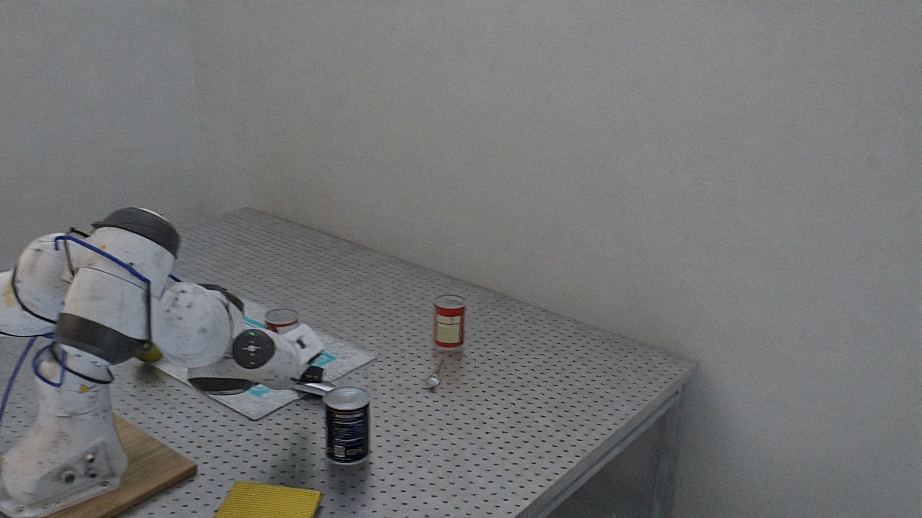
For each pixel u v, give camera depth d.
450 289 2.436
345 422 1.643
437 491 1.612
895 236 1.787
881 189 1.780
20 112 2.621
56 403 1.498
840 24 1.745
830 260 1.881
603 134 2.135
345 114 2.655
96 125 2.820
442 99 2.411
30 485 1.479
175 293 1.244
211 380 1.537
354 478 1.639
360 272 2.521
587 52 2.103
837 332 1.913
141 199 3.017
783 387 2.024
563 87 2.169
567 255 2.295
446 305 2.091
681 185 2.045
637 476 2.347
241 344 1.509
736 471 2.158
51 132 2.711
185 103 3.055
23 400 1.841
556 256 2.317
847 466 1.980
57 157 2.746
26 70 2.603
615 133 2.115
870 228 1.813
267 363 1.509
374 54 2.520
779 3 1.805
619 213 2.166
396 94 2.509
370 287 2.428
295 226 2.843
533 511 1.610
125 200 2.970
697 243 2.060
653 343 2.206
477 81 2.323
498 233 2.416
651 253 2.141
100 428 1.546
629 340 2.193
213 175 3.142
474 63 2.314
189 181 3.151
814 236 1.888
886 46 1.705
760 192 1.935
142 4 2.836
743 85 1.895
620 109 2.089
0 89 2.559
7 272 1.419
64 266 1.215
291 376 1.620
